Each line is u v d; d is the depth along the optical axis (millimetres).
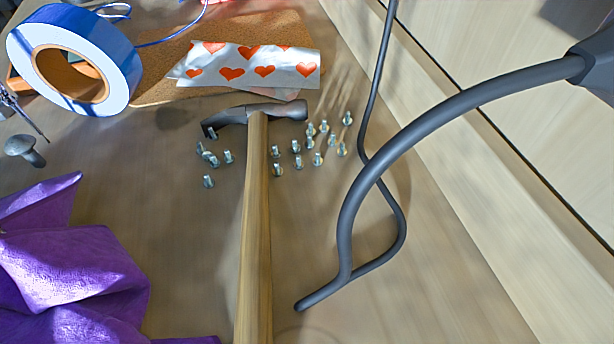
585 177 214
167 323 275
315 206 342
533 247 238
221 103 455
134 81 420
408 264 298
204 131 404
